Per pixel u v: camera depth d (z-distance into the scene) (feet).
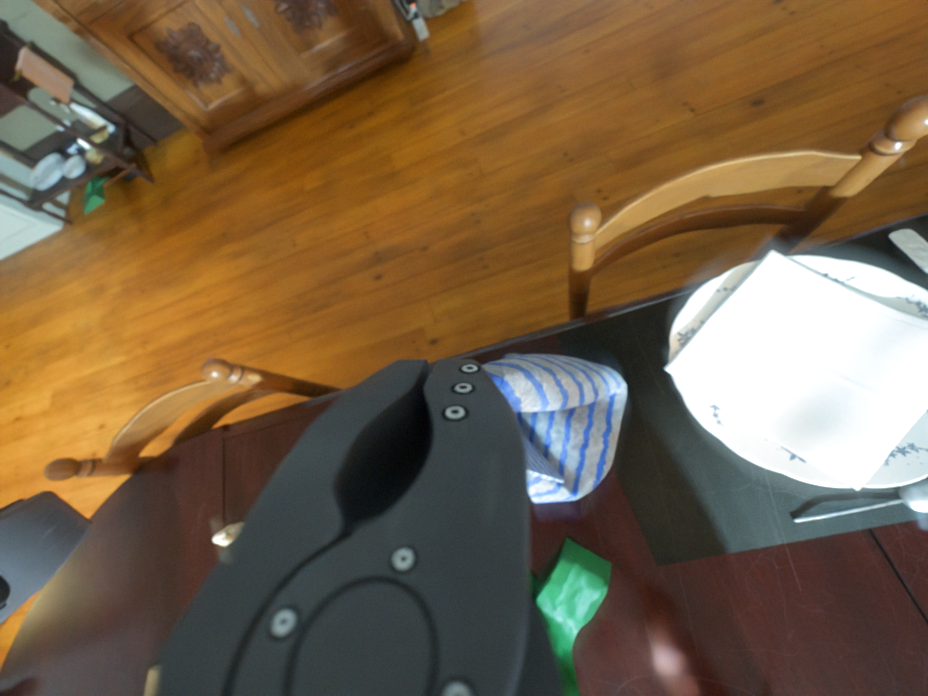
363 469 0.353
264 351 5.431
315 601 0.221
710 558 1.278
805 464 1.220
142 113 7.743
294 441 1.939
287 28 5.628
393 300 5.005
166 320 6.331
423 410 0.464
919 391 1.182
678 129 4.494
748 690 1.152
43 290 7.876
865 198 3.644
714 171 1.539
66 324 7.217
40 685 1.954
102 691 1.832
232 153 7.288
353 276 5.353
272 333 5.493
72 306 7.348
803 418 1.260
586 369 1.172
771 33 4.510
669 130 4.527
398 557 0.236
